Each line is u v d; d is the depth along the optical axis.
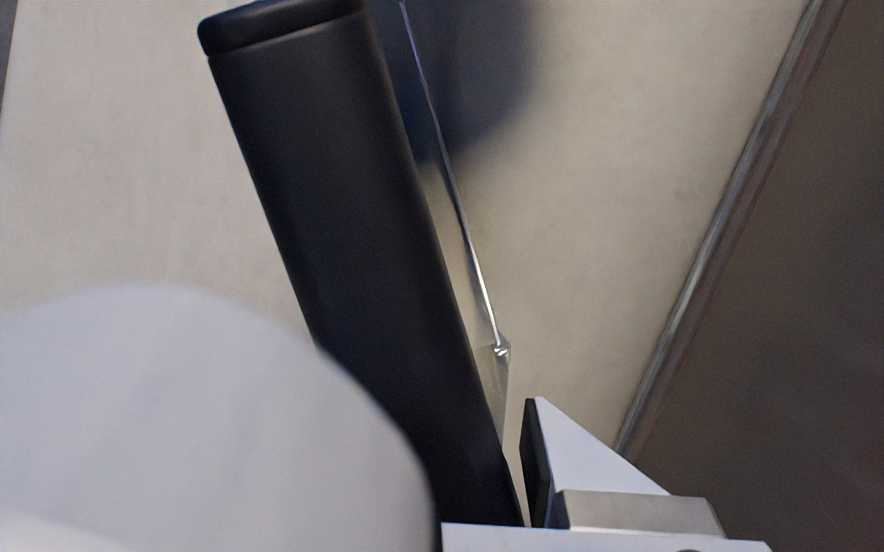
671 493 0.271
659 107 0.227
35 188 0.226
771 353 0.254
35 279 0.235
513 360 0.253
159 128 0.222
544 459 0.141
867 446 0.269
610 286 0.246
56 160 0.223
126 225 0.231
